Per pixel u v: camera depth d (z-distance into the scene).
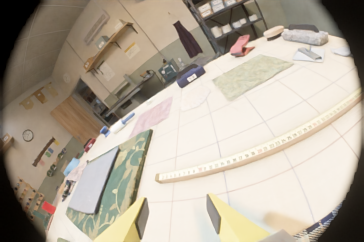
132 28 1.696
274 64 0.274
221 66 0.495
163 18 1.604
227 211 0.058
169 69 1.750
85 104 3.088
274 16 1.323
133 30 1.721
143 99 2.361
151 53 2.005
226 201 0.139
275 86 0.228
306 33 0.213
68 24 1.306
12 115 0.993
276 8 1.210
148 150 0.352
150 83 2.392
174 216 0.161
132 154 0.359
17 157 0.924
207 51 1.946
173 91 0.611
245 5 1.325
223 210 0.060
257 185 0.130
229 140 0.215
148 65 2.153
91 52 1.915
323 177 0.073
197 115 0.335
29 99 1.446
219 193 0.155
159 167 0.271
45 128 1.756
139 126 0.535
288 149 0.132
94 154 0.720
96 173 0.392
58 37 1.349
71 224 0.268
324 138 0.097
